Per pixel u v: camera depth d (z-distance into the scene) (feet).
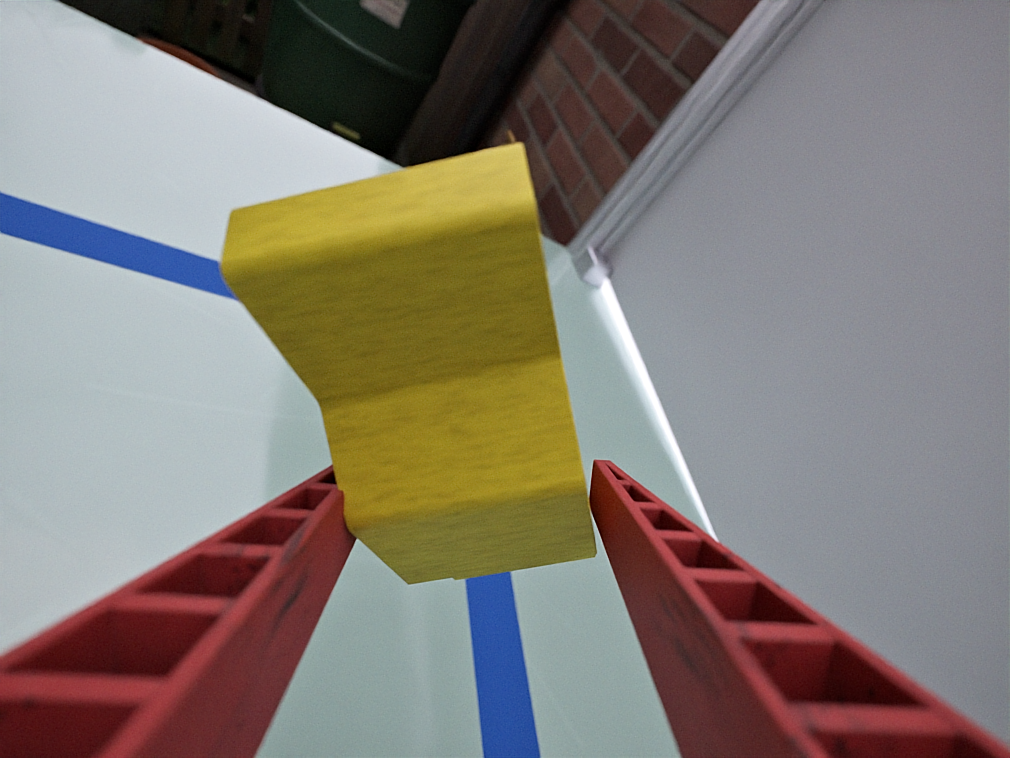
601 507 0.361
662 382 2.045
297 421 1.114
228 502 0.928
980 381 1.227
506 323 0.257
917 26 1.567
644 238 2.352
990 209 1.297
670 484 1.763
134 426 0.923
